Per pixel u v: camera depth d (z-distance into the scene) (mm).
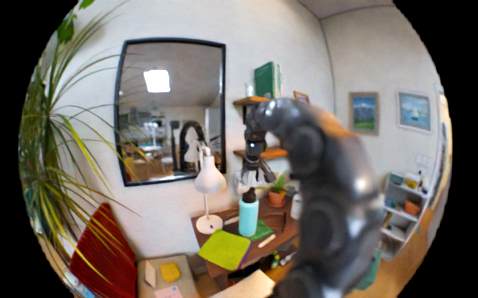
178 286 435
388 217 586
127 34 340
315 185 74
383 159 835
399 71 387
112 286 146
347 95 1174
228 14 565
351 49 877
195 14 479
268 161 945
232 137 770
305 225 67
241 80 723
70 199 182
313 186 76
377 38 442
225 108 683
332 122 85
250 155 356
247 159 383
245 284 373
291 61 887
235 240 548
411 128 433
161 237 658
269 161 950
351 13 530
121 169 481
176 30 471
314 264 54
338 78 1221
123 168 493
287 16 781
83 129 350
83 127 349
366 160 61
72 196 318
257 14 651
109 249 274
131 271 356
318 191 67
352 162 55
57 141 234
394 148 689
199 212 760
